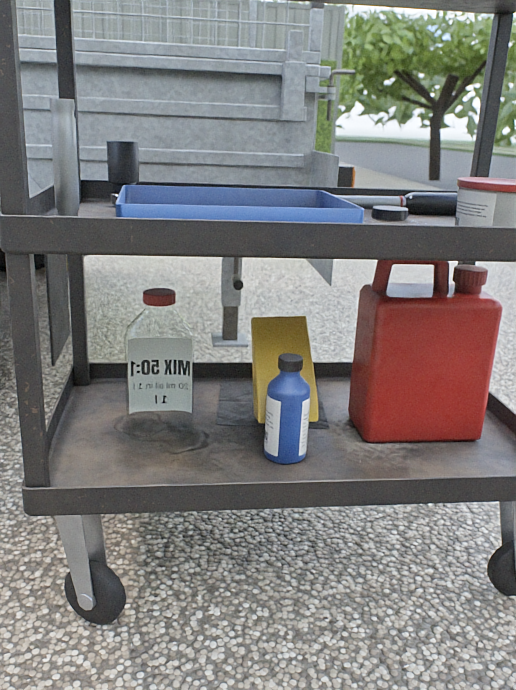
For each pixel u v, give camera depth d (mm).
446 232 715
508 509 939
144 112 1382
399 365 934
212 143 1426
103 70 1352
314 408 954
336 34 6614
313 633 875
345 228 700
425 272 3099
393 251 715
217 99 1397
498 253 730
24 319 697
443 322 920
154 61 1334
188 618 891
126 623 878
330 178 1286
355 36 7965
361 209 784
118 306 2333
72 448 925
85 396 1097
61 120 694
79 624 873
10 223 658
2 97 624
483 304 921
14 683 778
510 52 7241
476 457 949
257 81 1395
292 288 2692
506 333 2214
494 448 978
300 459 910
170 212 749
